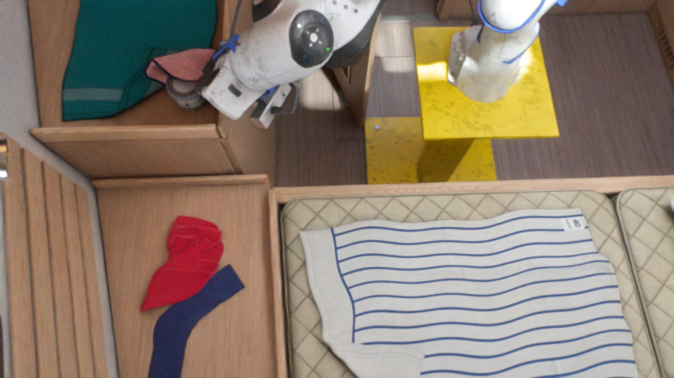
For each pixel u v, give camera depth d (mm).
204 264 986
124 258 997
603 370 915
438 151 1521
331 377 909
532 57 1247
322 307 948
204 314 952
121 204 1040
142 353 930
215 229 1016
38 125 880
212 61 740
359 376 894
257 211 1038
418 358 914
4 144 550
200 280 966
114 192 1050
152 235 1015
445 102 1195
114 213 1032
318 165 1856
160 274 972
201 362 925
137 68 921
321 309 947
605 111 1959
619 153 1890
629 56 2058
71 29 957
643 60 2051
